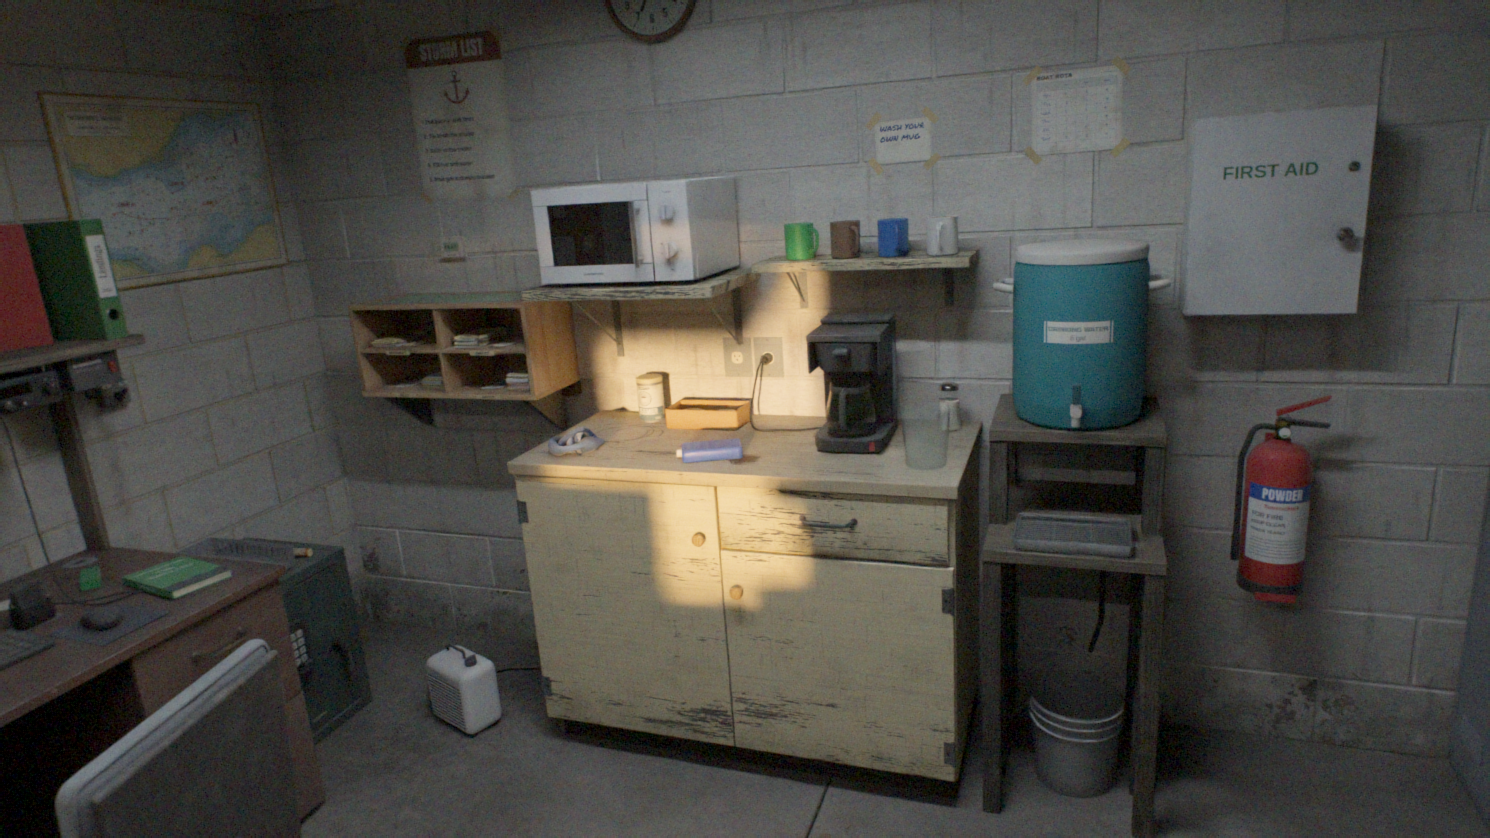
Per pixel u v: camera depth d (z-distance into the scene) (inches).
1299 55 84.20
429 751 109.52
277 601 93.60
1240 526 96.76
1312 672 98.17
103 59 102.43
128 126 104.95
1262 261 84.35
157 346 109.32
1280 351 91.10
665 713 101.87
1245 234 84.24
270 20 121.08
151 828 52.72
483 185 116.76
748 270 105.37
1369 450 90.80
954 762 90.86
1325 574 95.16
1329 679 97.85
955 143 96.33
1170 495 98.33
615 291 96.77
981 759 101.12
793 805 95.93
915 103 96.63
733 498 91.78
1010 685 107.97
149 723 54.16
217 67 115.84
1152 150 90.30
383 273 125.74
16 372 88.00
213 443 116.80
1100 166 92.24
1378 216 85.55
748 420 108.81
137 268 106.38
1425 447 89.09
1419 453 89.40
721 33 101.50
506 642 134.35
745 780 100.38
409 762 107.68
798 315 107.31
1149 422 87.34
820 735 95.71
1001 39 92.19
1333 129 79.86
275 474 125.87
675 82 104.73
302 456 130.18
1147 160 90.68
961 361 102.12
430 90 115.72
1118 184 92.12
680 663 99.37
